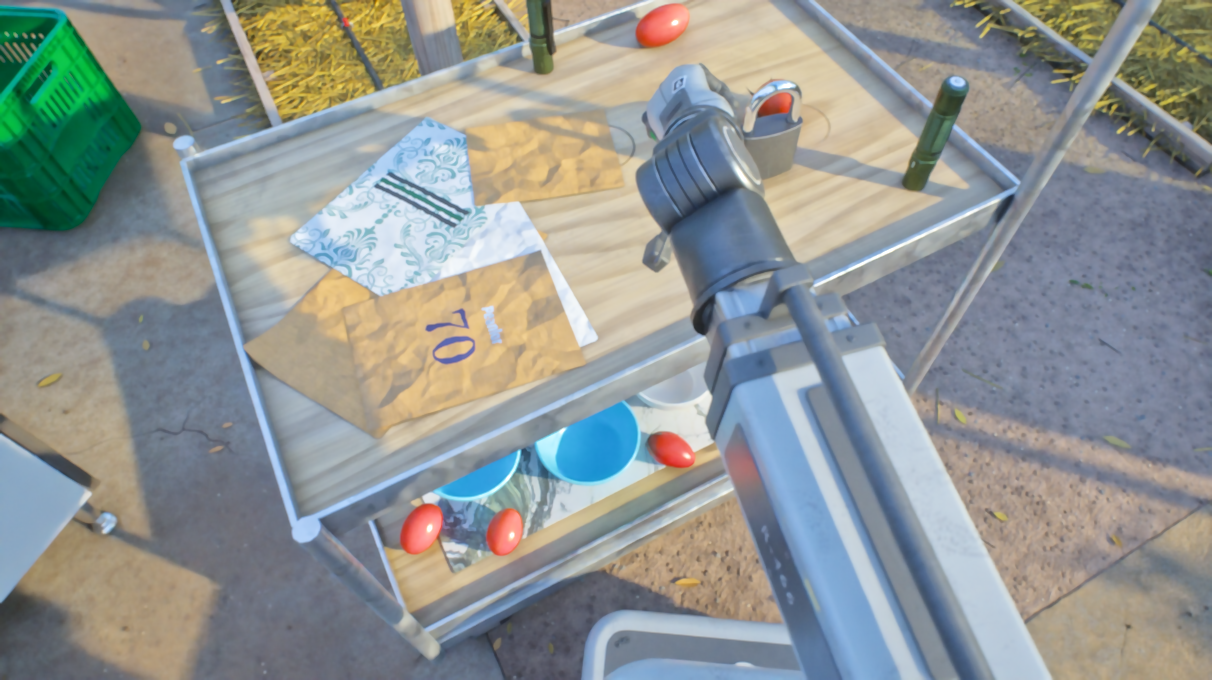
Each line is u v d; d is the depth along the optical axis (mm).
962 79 747
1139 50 1821
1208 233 1602
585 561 1094
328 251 827
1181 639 1176
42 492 1148
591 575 1249
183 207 1716
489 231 836
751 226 490
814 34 1010
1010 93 1849
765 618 1207
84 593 1256
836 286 792
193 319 1549
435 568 1063
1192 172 1694
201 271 1616
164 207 1718
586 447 1144
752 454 426
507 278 799
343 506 654
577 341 756
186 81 1953
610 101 949
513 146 907
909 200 849
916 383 1139
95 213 1713
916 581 357
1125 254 1577
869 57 961
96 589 1259
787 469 406
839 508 397
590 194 865
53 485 1162
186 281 1602
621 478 1126
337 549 671
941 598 348
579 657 1182
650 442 1114
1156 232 1606
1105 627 1189
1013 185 840
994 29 1982
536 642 1195
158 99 1918
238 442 1398
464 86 971
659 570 1251
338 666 1186
